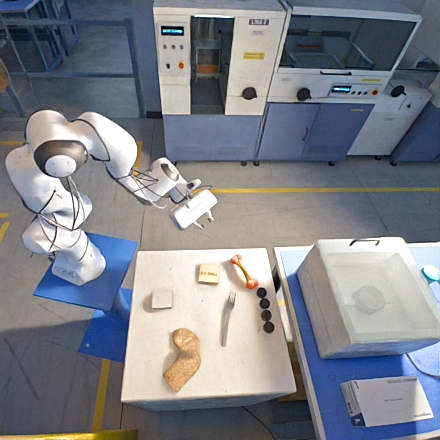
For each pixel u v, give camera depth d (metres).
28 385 1.591
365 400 0.834
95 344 1.740
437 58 2.380
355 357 0.989
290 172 2.876
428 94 2.421
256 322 0.958
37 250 0.835
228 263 1.101
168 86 2.141
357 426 0.834
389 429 0.856
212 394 0.817
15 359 1.673
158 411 1.545
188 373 0.842
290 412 1.452
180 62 1.991
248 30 1.860
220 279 1.055
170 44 1.893
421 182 2.872
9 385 1.585
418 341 0.814
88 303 1.076
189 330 0.926
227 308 0.985
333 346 0.878
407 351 0.949
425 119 2.532
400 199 2.699
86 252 1.031
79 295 1.094
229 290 1.029
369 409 0.819
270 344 0.914
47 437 0.555
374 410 0.818
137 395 0.807
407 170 2.986
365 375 0.953
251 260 1.114
